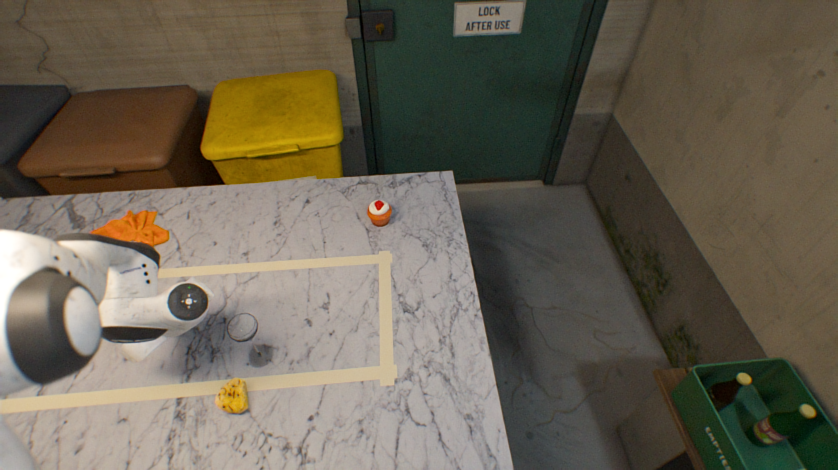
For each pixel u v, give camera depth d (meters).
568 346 1.937
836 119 1.110
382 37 1.875
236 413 0.957
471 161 2.467
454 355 1.037
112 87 1.996
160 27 1.810
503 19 1.879
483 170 2.522
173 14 1.774
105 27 1.797
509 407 1.766
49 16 1.753
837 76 1.101
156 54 1.893
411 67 2.021
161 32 1.825
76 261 0.538
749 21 1.361
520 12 1.861
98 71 1.935
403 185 1.434
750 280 1.414
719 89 1.502
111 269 0.758
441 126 2.277
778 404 1.257
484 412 0.948
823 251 1.164
